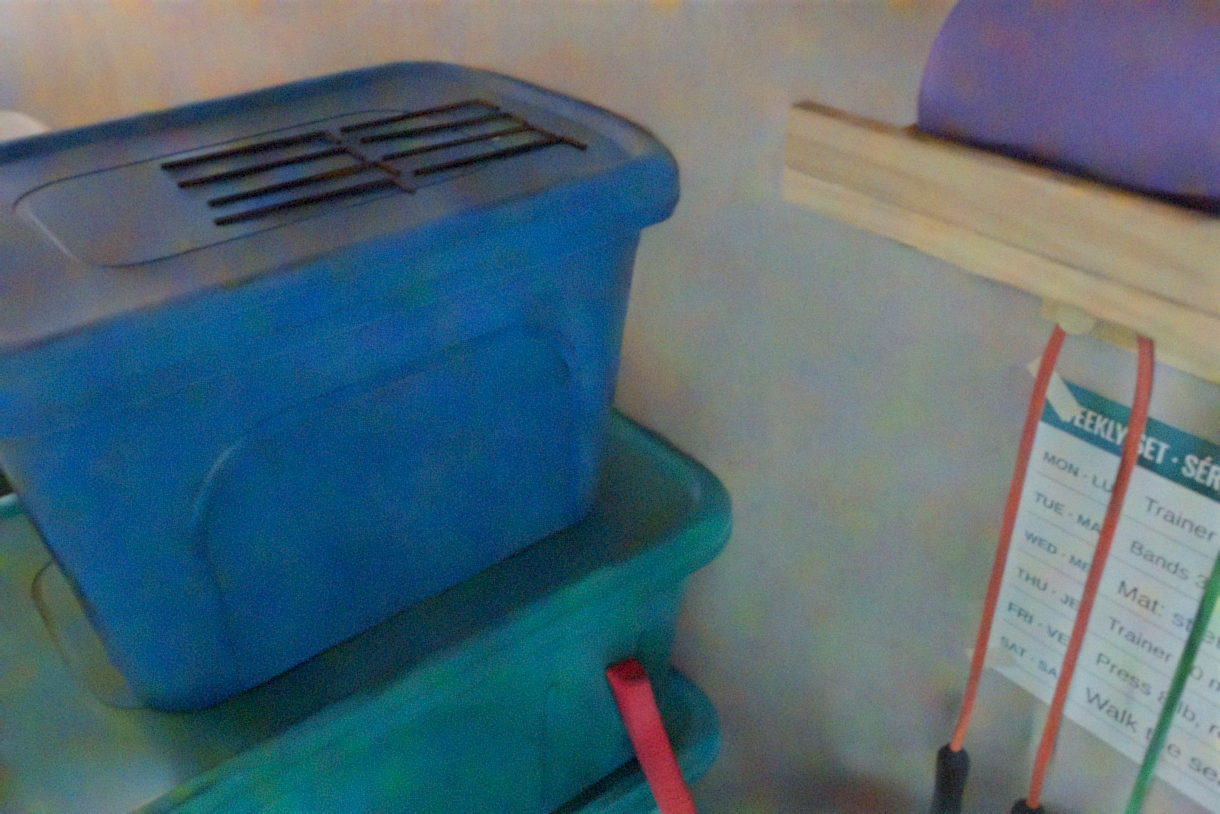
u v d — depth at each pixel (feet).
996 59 1.524
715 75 3.197
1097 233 1.364
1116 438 2.564
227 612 2.432
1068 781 3.082
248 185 2.561
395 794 2.838
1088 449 2.636
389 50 4.728
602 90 3.646
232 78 6.371
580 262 2.580
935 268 2.812
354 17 4.878
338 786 2.656
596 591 2.880
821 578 3.646
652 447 3.404
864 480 3.309
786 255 3.230
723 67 3.160
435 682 2.625
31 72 10.734
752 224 3.299
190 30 6.650
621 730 3.457
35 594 2.943
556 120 2.932
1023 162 1.458
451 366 2.491
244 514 2.321
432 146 2.711
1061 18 1.480
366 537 2.596
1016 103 1.505
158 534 2.204
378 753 2.693
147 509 2.157
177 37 6.888
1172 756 2.761
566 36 3.698
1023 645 3.029
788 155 1.734
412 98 3.137
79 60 9.063
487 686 2.750
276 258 2.199
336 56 5.166
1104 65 1.418
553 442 2.867
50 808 2.346
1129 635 2.734
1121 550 2.663
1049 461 2.739
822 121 1.653
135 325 1.904
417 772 2.852
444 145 2.724
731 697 4.383
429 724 2.768
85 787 2.391
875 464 3.246
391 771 2.766
